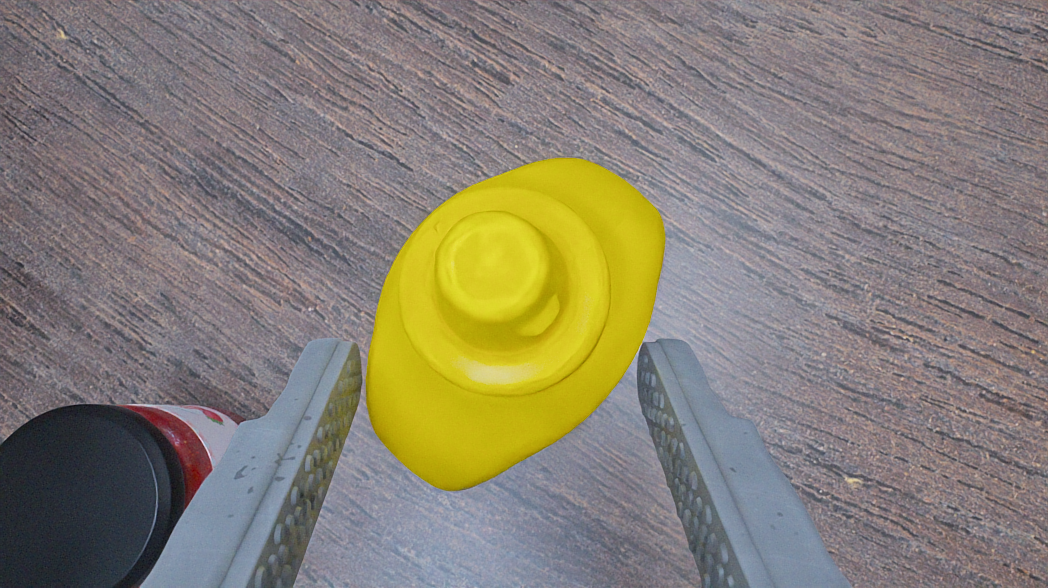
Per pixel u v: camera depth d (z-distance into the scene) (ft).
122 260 1.018
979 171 0.969
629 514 0.916
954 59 0.999
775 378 0.936
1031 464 0.899
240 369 0.980
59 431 0.712
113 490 0.699
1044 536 0.884
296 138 1.037
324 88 1.048
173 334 0.994
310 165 1.028
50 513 0.698
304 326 0.986
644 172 0.997
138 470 0.701
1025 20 1.003
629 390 0.944
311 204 1.017
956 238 0.955
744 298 0.957
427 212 1.005
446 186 1.010
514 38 1.045
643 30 1.035
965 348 0.929
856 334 0.940
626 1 1.045
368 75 1.048
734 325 0.951
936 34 1.007
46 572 0.688
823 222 0.969
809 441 0.919
